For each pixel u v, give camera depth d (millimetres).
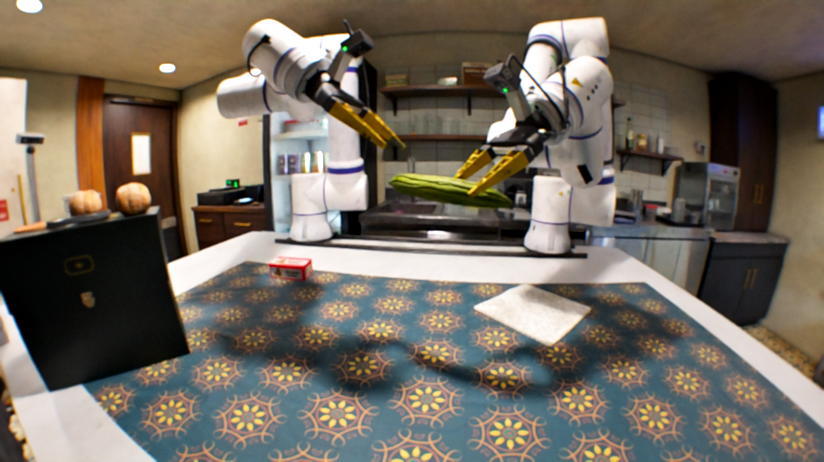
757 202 1141
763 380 190
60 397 194
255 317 591
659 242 1269
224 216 1905
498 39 1758
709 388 242
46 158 1067
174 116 2411
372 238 1274
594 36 615
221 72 2231
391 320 615
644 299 588
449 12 1520
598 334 483
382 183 2175
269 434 283
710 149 1460
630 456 200
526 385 381
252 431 282
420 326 589
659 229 1231
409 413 346
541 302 651
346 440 293
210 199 1954
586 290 697
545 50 667
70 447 135
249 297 688
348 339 537
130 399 262
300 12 1432
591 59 371
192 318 542
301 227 1172
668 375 309
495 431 299
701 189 1300
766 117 971
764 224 1140
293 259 867
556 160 494
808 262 696
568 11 1249
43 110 962
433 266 958
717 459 132
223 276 814
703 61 1188
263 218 1822
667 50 1281
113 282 304
